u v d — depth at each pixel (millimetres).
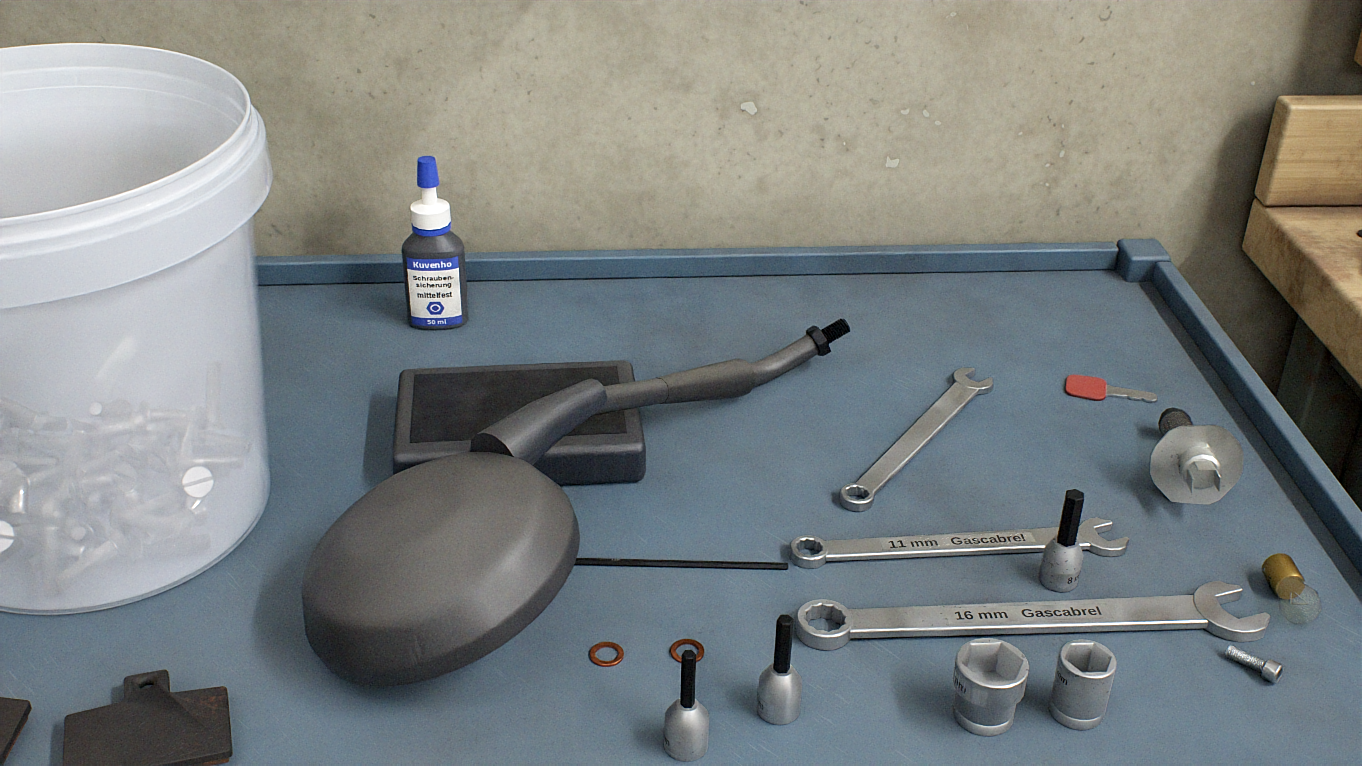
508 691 626
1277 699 630
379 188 939
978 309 913
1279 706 626
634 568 696
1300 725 617
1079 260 954
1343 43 935
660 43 903
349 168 930
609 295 919
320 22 880
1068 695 606
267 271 915
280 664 636
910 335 885
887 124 942
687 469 764
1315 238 917
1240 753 603
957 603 679
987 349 873
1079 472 769
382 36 887
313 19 879
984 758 598
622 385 735
